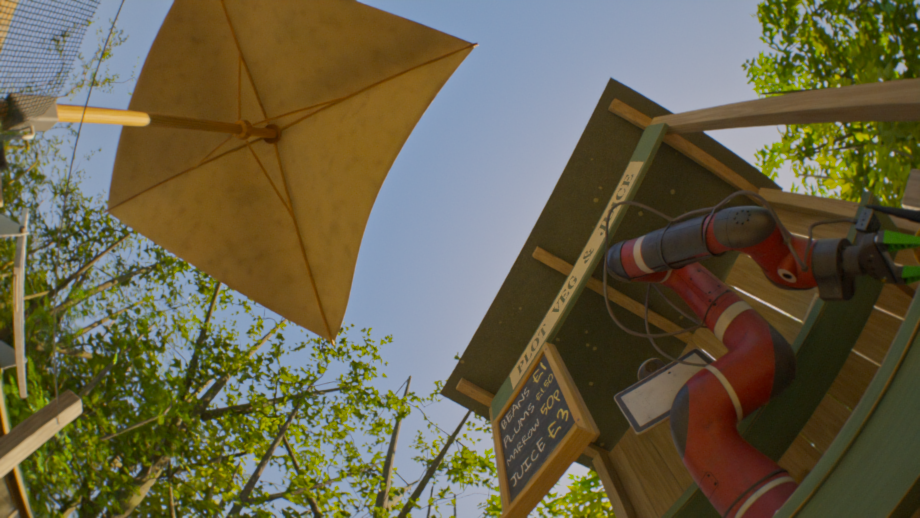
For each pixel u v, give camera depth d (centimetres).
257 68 149.1
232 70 147.9
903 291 56.2
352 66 139.7
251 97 154.2
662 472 116.0
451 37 132.1
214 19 137.0
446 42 133.8
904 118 36.1
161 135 141.3
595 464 146.3
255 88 151.4
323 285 159.8
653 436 130.1
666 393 82.8
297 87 148.3
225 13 136.2
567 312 128.7
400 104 136.5
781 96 65.5
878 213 61.7
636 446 135.9
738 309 72.5
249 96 153.9
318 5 124.7
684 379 83.0
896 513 33.7
